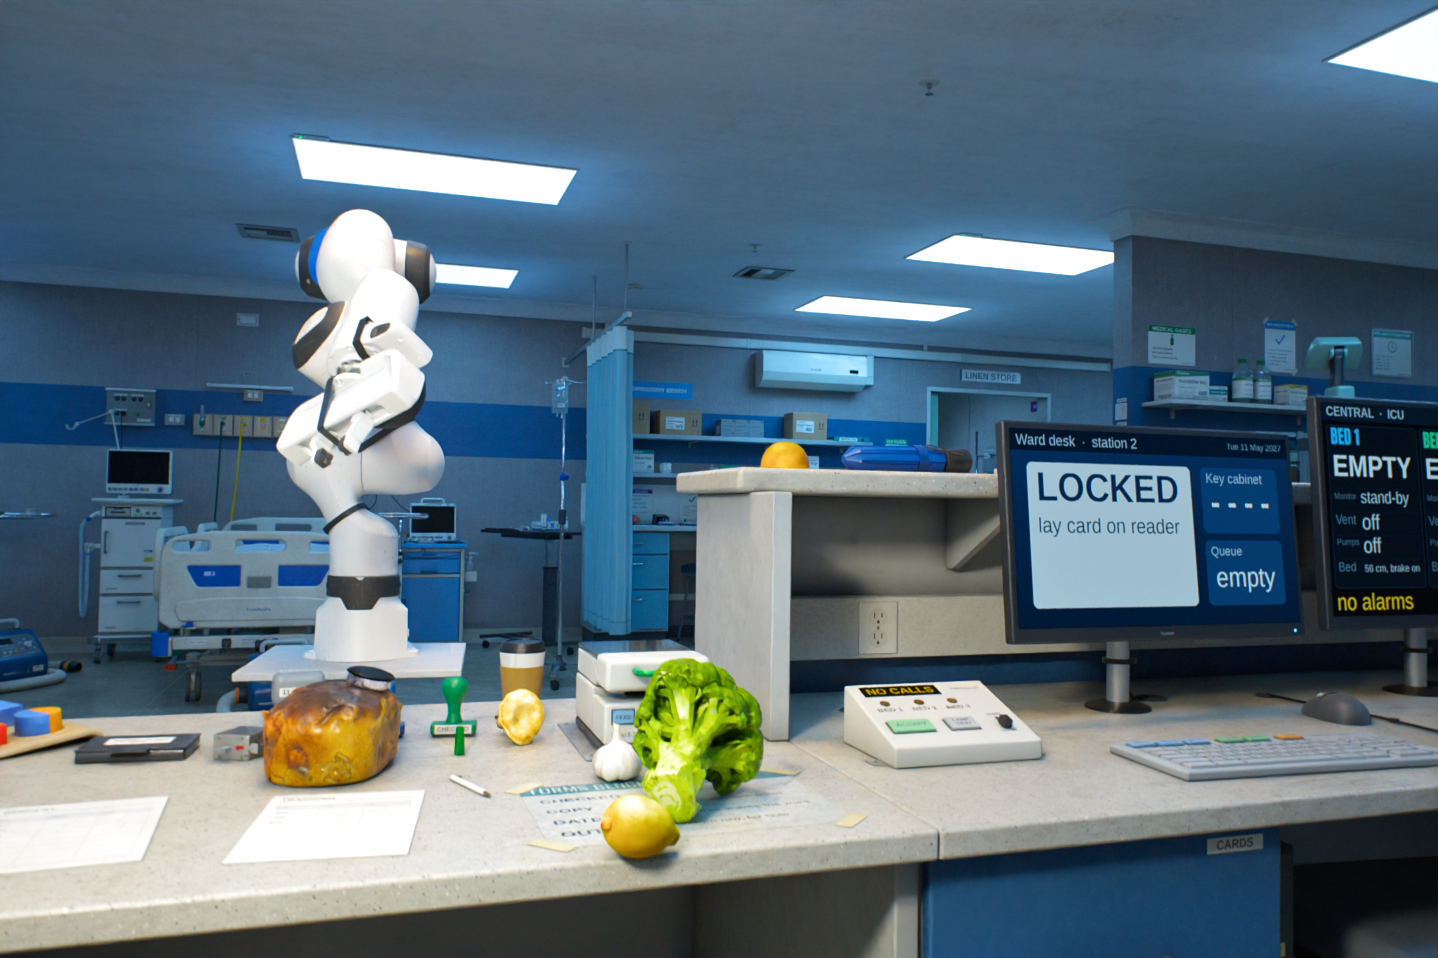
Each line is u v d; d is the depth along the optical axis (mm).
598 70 3835
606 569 6391
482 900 884
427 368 8036
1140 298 5562
